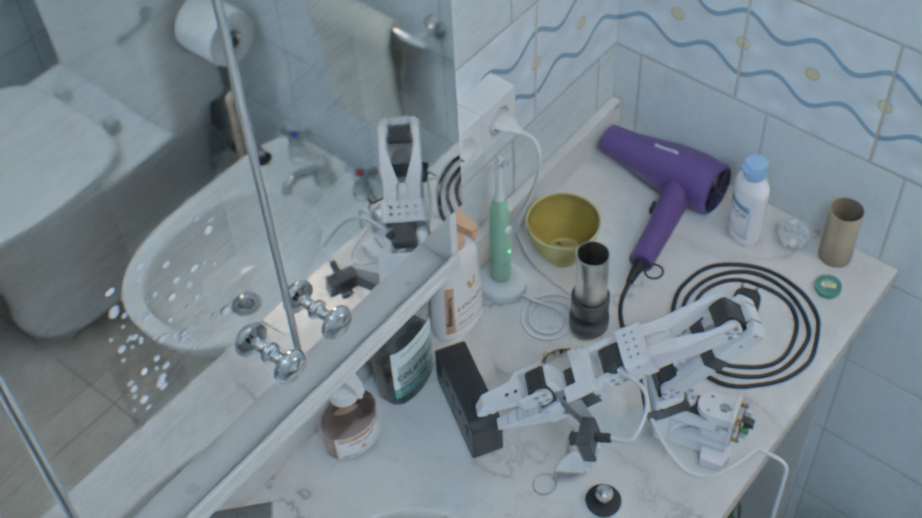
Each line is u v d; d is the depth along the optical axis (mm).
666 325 1389
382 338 1285
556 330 1637
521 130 1496
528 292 1686
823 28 1534
